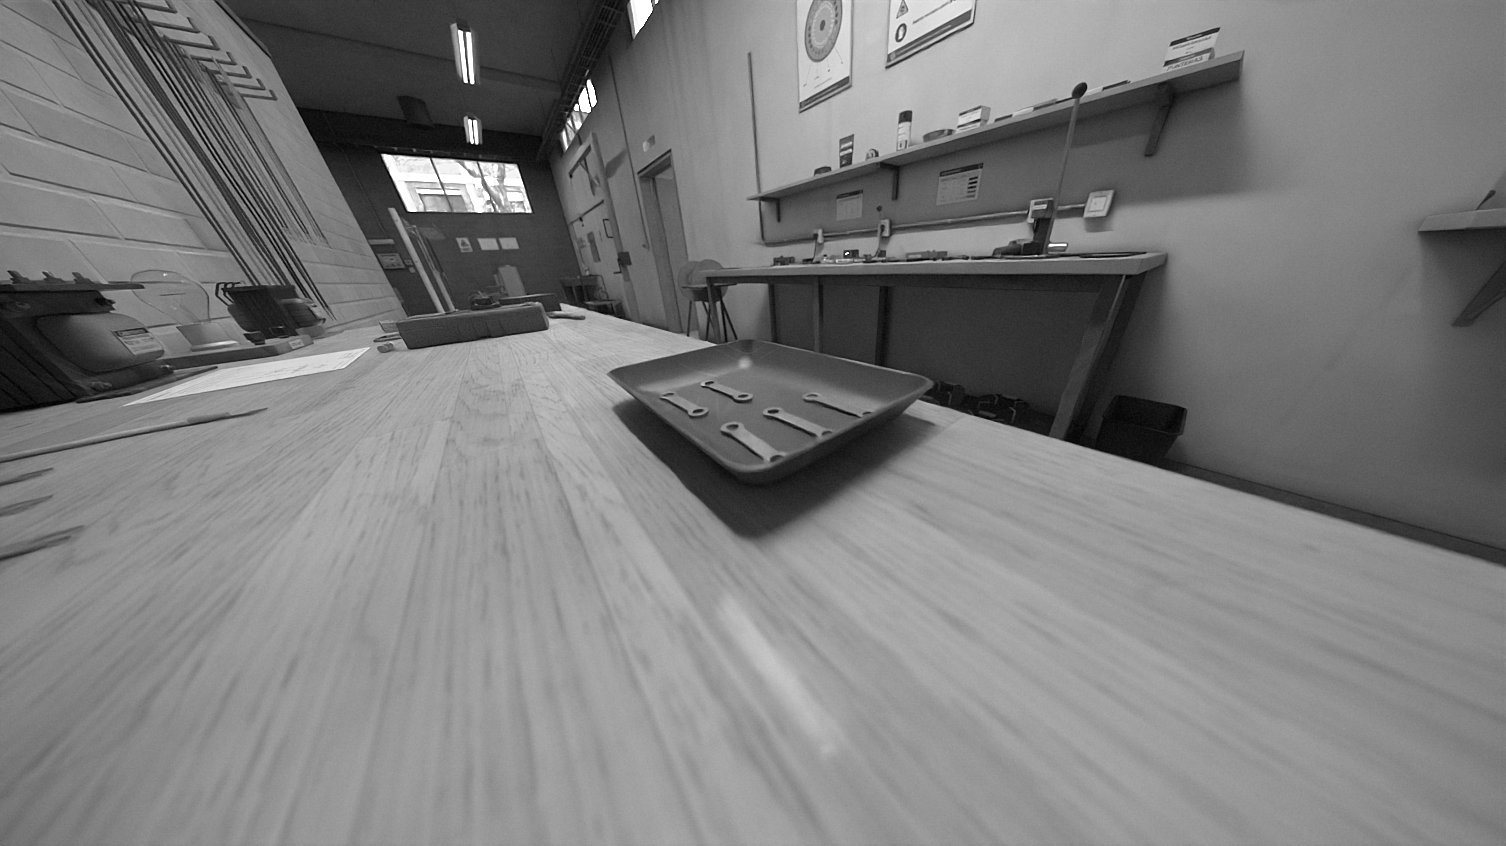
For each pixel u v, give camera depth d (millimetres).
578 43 4224
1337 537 92
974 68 1408
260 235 958
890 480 130
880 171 1873
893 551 99
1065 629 75
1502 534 874
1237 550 90
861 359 2447
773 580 92
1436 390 883
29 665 79
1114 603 80
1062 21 1175
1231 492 111
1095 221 1292
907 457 144
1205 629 73
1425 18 745
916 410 186
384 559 106
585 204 6221
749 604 86
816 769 57
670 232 4572
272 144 1254
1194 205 1096
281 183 1204
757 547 103
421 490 142
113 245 545
